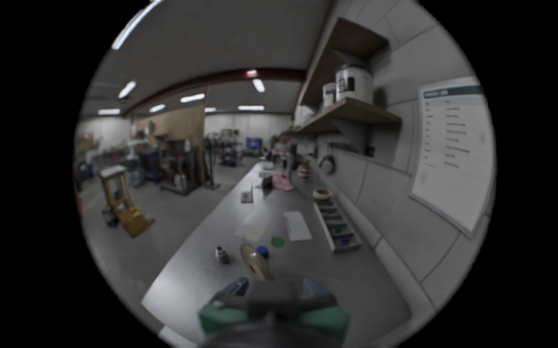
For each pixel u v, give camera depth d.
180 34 0.495
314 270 0.234
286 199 0.622
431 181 0.128
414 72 0.124
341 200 0.590
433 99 0.096
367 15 0.147
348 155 0.567
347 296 0.143
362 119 0.322
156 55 0.594
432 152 0.127
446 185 0.085
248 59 1.603
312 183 0.892
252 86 2.953
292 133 1.666
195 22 0.422
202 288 0.133
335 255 0.280
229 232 0.342
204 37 0.771
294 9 0.512
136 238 0.548
